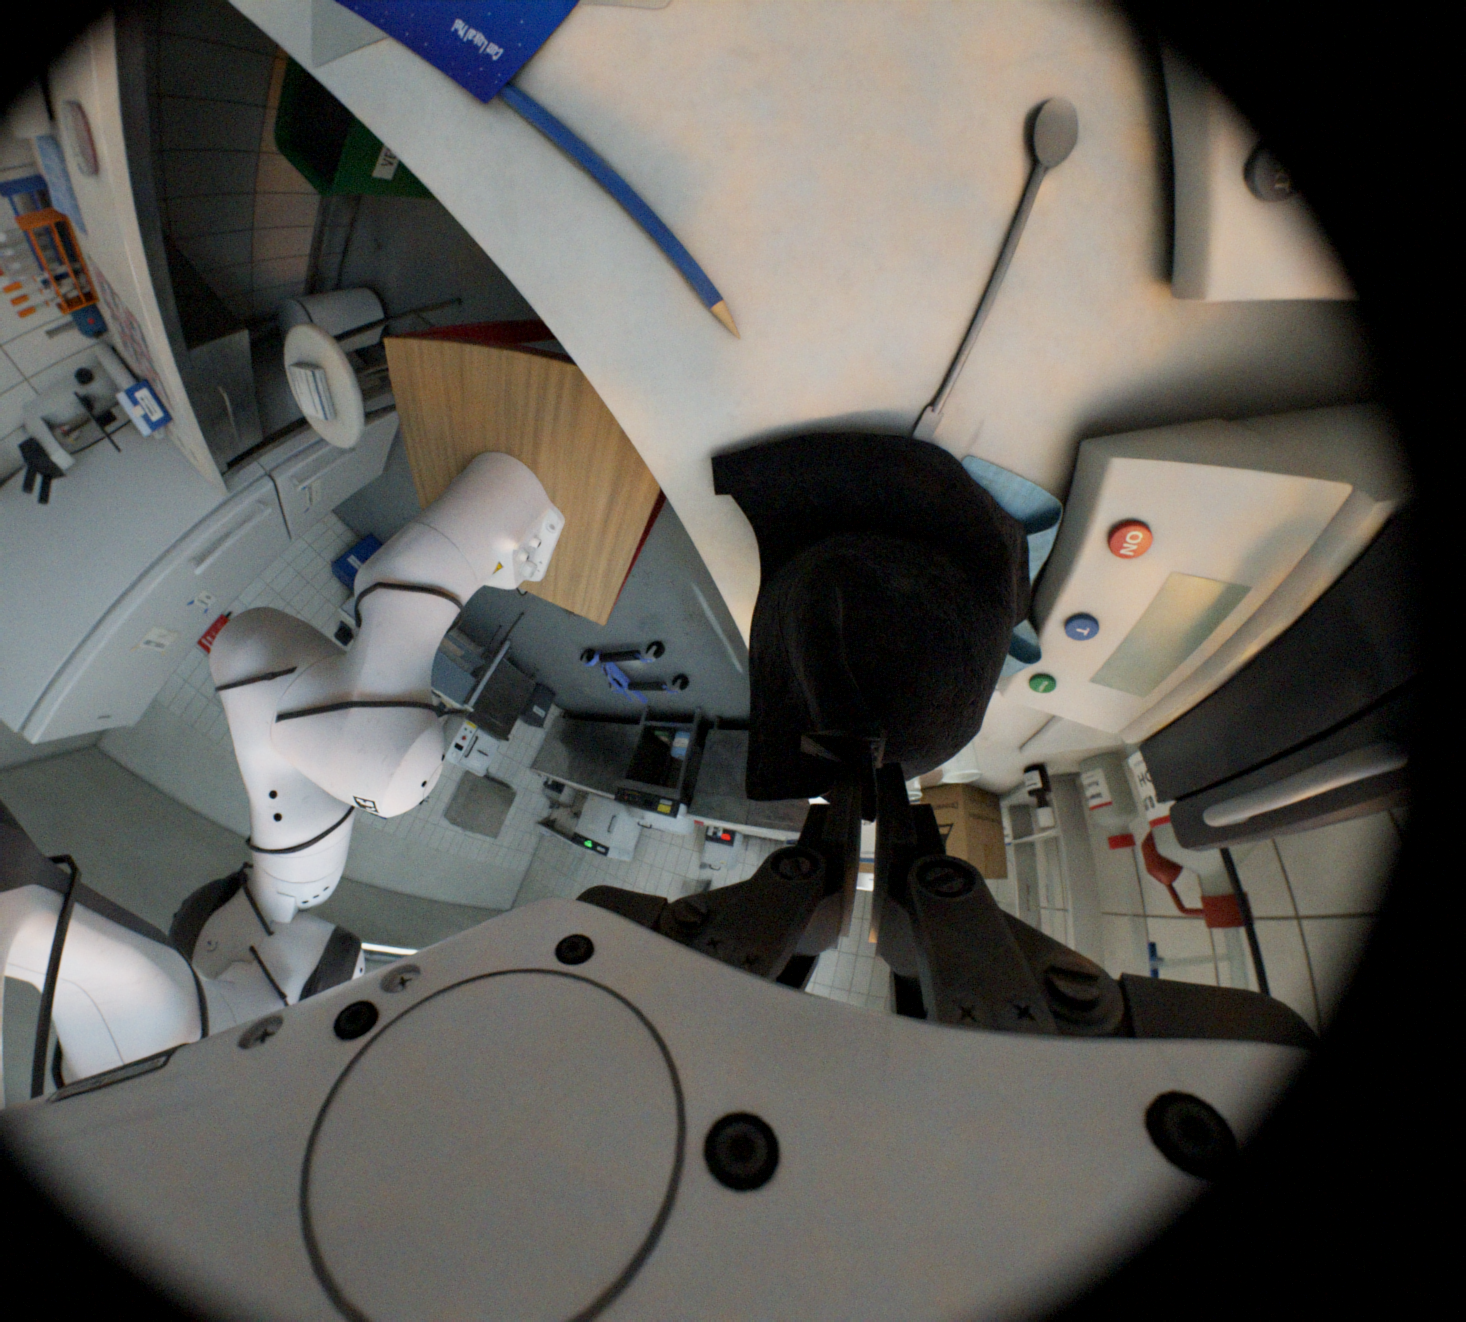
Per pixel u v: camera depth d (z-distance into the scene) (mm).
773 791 97
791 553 157
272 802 143
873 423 95
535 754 3381
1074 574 62
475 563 284
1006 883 321
